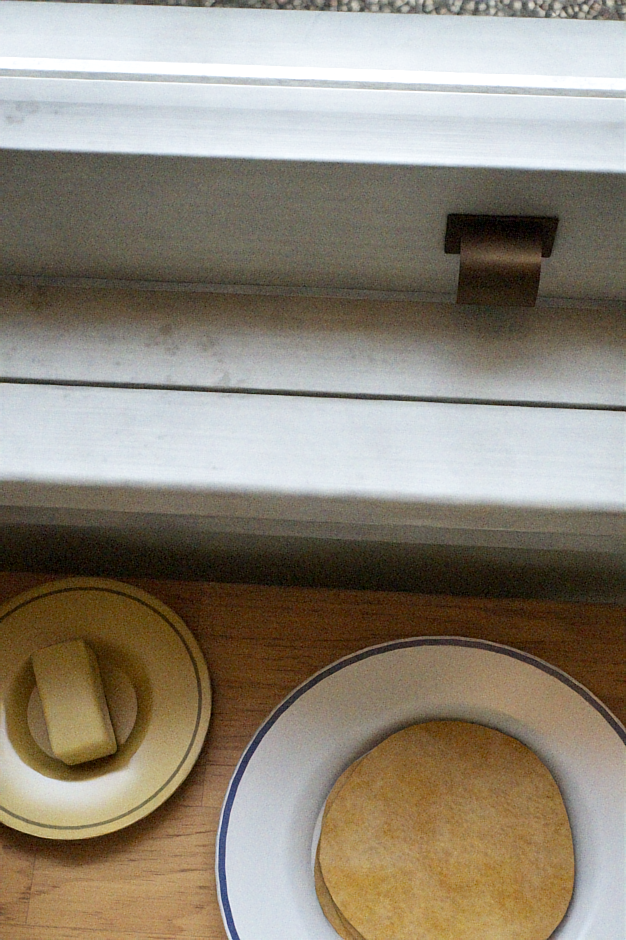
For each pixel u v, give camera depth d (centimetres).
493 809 56.3
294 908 54.9
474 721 57.8
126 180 40.9
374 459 44.5
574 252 43.2
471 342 45.8
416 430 44.8
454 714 57.8
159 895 56.8
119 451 44.8
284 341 46.0
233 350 46.0
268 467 44.5
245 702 59.5
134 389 45.7
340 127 39.7
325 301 46.5
